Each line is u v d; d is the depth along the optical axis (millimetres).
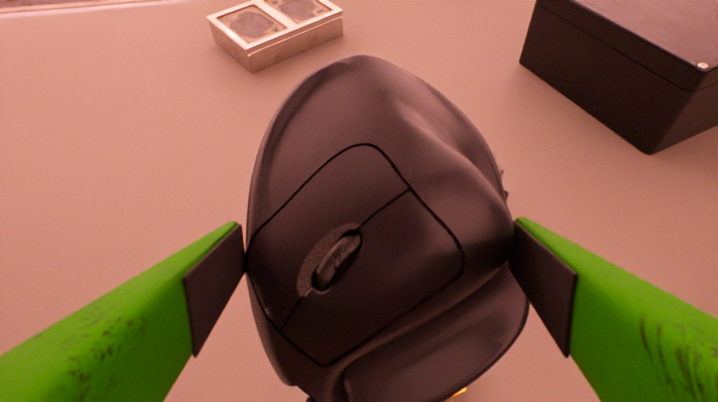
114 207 426
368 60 164
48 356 73
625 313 85
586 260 108
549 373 315
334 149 148
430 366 155
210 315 122
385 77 157
